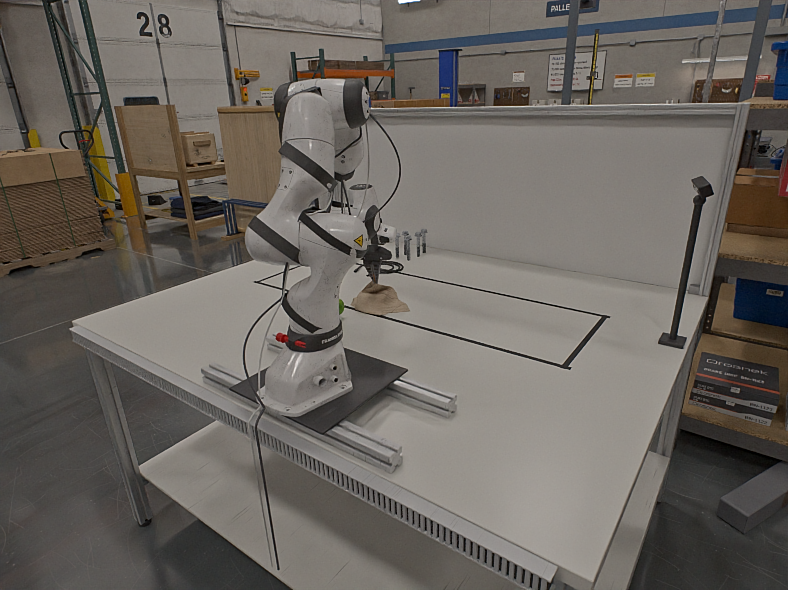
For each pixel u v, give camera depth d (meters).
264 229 1.006
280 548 1.561
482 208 2.080
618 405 1.114
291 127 1.010
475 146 2.011
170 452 2.005
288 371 1.058
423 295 1.755
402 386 1.141
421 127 2.129
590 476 0.914
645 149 1.659
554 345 1.383
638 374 1.230
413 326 1.524
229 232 5.917
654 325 1.477
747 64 3.261
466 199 2.111
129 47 8.292
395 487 0.909
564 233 1.909
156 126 5.743
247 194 5.752
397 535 1.592
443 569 1.474
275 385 1.061
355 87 1.080
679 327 1.460
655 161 1.652
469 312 1.608
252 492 1.787
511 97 11.882
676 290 1.721
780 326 2.922
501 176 1.986
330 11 11.615
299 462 1.032
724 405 2.165
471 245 2.167
